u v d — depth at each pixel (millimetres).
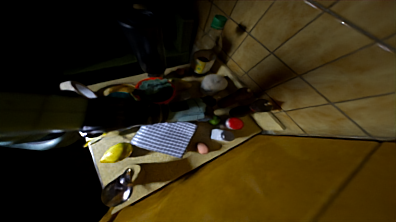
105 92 405
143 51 256
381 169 144
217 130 352
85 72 477
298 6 207
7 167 894
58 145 418
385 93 177
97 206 876
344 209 120
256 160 278
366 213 110
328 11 183
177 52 607
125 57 535
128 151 299
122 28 208
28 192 851
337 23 181
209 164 363
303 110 291
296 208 139
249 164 273
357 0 157
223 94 486
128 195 247
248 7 277
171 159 343
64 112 133
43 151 974
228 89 490
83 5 540
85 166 973
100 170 305
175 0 475
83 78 505
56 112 128
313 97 259
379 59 166
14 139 315
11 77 1052
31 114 114
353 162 169
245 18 297
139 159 330
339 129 248
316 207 132
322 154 210
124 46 565
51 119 123
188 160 350
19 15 705
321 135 287
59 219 816
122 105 180
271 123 381
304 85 262
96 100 163
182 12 441
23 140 331
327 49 204
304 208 136
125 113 181
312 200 141
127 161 323
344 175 156
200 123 410
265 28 270
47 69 1114
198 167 374
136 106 193
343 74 203
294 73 267
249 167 261
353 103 211
